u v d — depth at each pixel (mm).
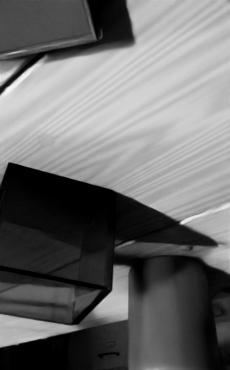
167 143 209
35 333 545
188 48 161
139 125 199
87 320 481
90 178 239
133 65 169
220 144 207
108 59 167
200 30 154
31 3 136
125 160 223
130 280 333
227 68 168
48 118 198
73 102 188
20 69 175
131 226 284
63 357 2794
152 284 305
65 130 205
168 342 270
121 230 290
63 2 136
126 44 161
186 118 193
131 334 298
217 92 179
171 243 302
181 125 197
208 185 238
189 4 145
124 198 255
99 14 141
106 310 445
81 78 176
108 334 2403
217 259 321
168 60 166
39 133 208
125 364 2187
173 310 285
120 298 410
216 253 312
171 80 175
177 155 217
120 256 326
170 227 283
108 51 164
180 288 298
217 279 355
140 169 229
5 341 592
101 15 151
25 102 190
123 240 303
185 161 220
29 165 231
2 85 183
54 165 230
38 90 183
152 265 317
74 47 163
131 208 264
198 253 314
